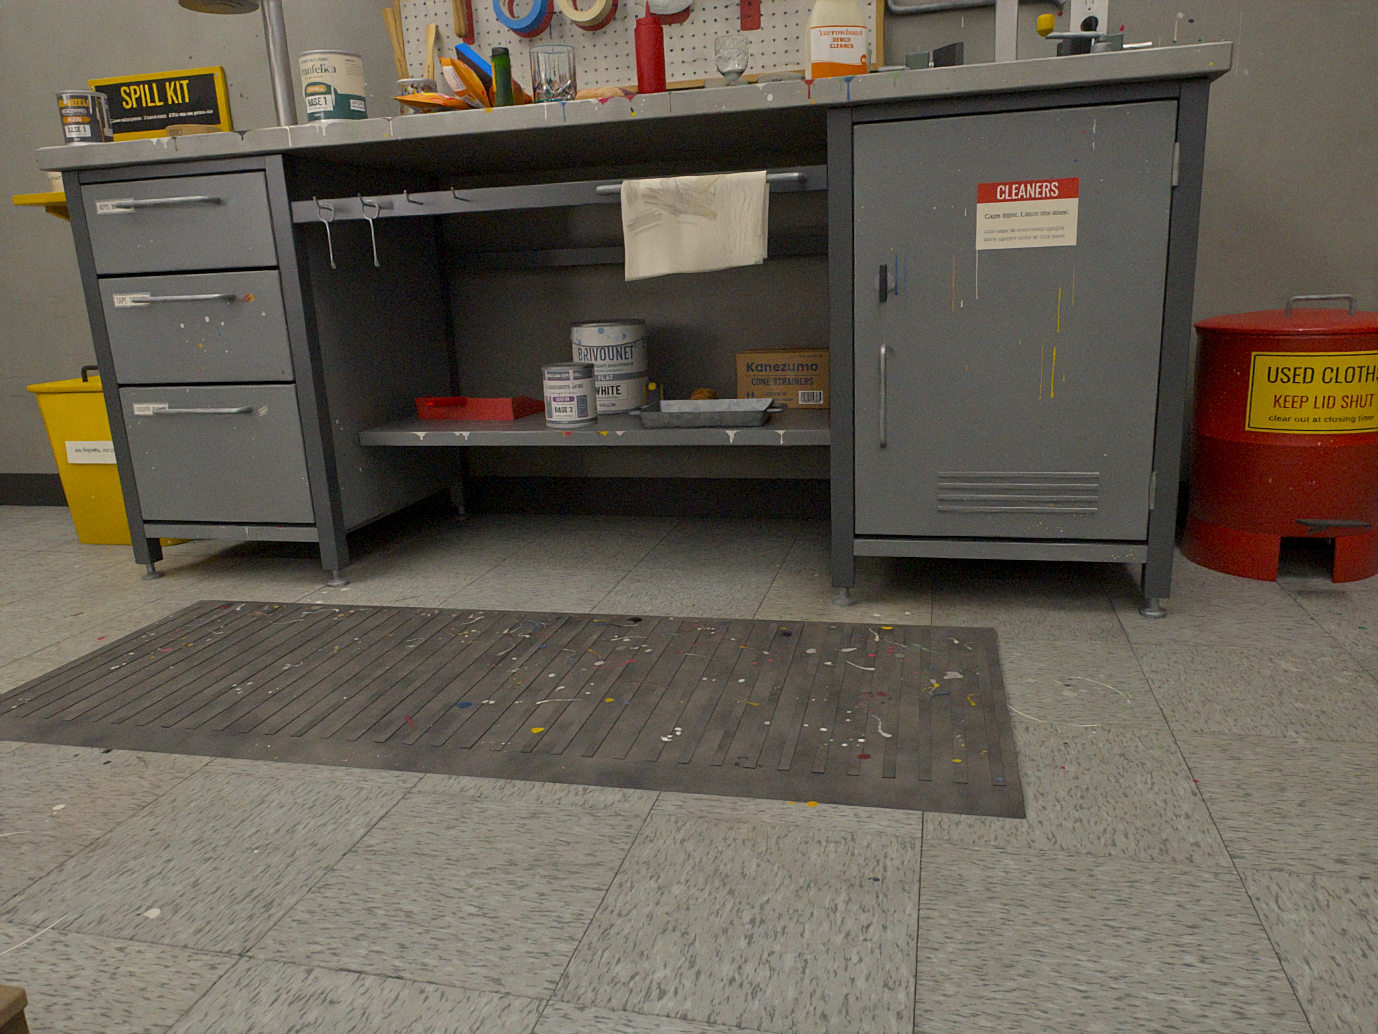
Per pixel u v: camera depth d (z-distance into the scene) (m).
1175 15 1.975
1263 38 1.950
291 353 1.931
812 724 1.312
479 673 1.529
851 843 1.060
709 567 2.059
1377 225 1.983
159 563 2.279
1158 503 1.616
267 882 1.037
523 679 1.502
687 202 1.623
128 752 1.346
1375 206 1.976
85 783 1.266
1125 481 1.618
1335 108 1.951
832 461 1.727
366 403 2.117
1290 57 1.947
